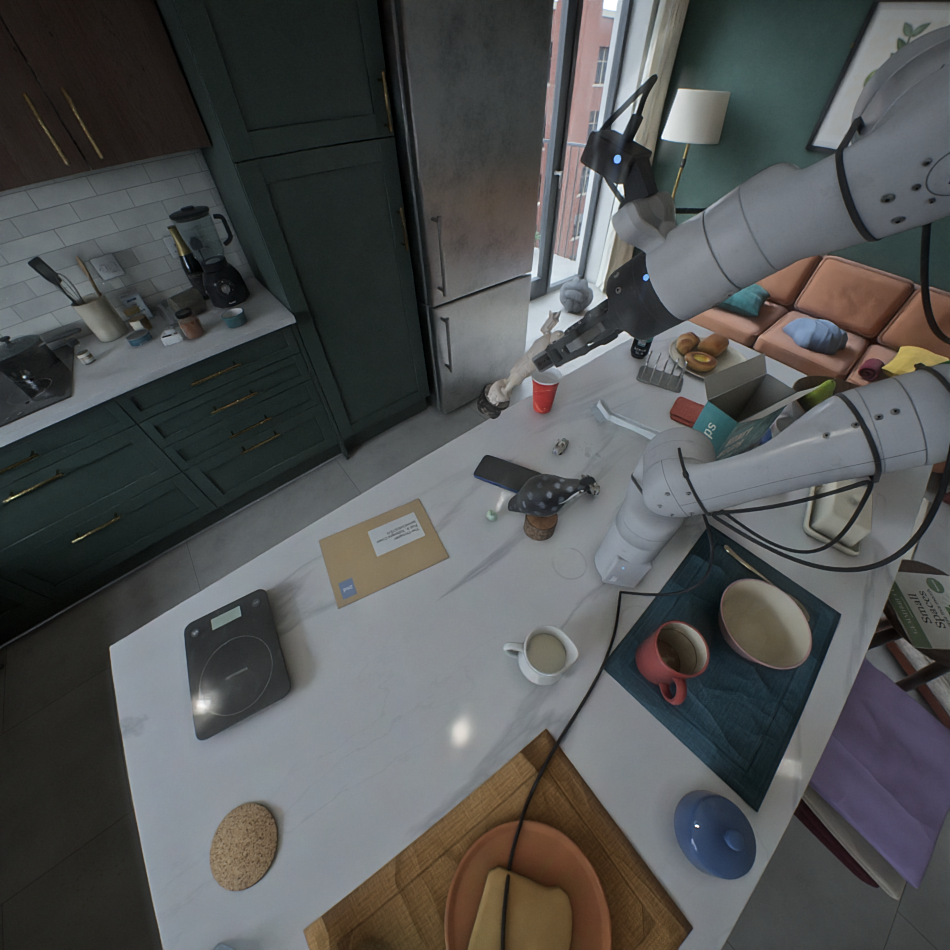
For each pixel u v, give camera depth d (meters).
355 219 1.357
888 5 1.510
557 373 0.917
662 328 0.316
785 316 2.341
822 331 1.965
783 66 1.933
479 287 1.828
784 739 0.490
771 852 0.411
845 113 1.841
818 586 0.641
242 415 1.535
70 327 1.346
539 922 0.366
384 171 1.305
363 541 0.733
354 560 0.706
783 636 0.562
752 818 0.436
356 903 0.395
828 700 0.519
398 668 0.580
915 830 0.490
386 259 1.542
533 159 1.553
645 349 1.096
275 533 1.796
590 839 0.432
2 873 0.947
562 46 2.076
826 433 0.321
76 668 1.367
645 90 0.238
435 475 0.842
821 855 0.969
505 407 0.563
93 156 0.942
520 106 1.360
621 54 2.324
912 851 0.475
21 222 1.090
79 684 1.328
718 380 0.589
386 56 1.097
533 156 1.543
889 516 0.733
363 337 1.708
